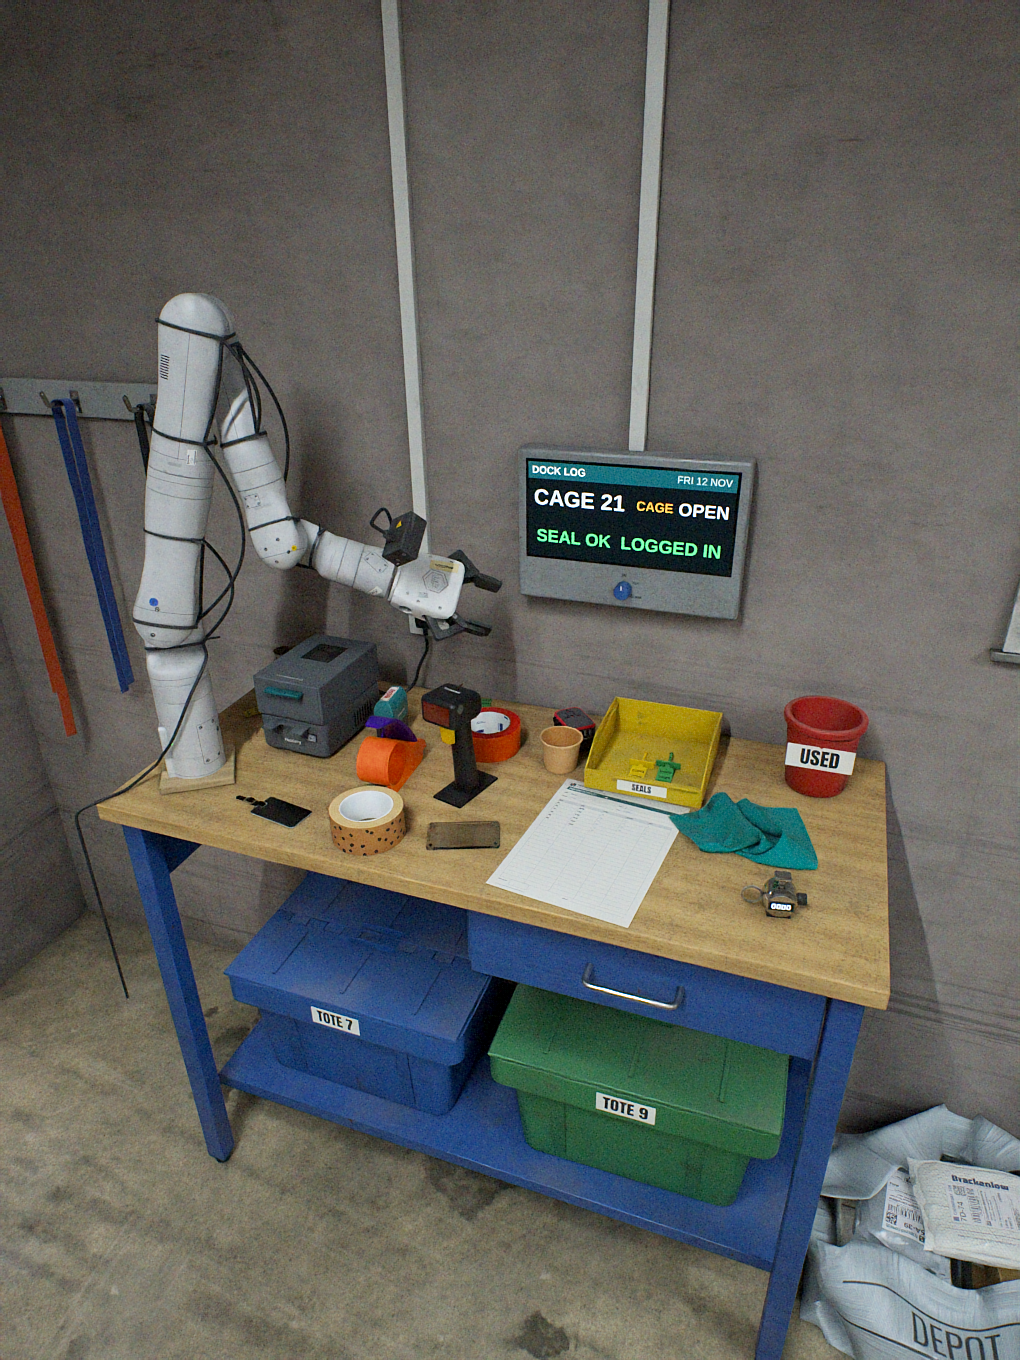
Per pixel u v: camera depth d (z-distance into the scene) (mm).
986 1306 1476
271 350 1576
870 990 1054
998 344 1192
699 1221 1534
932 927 1616
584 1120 1552
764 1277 1627
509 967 1295
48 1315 1586
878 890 1210
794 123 1165
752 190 1214
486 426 1497
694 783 1443
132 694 2094
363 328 1498
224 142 1442
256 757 1545
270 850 1322
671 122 1213
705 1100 1432
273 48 1351
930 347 1221
